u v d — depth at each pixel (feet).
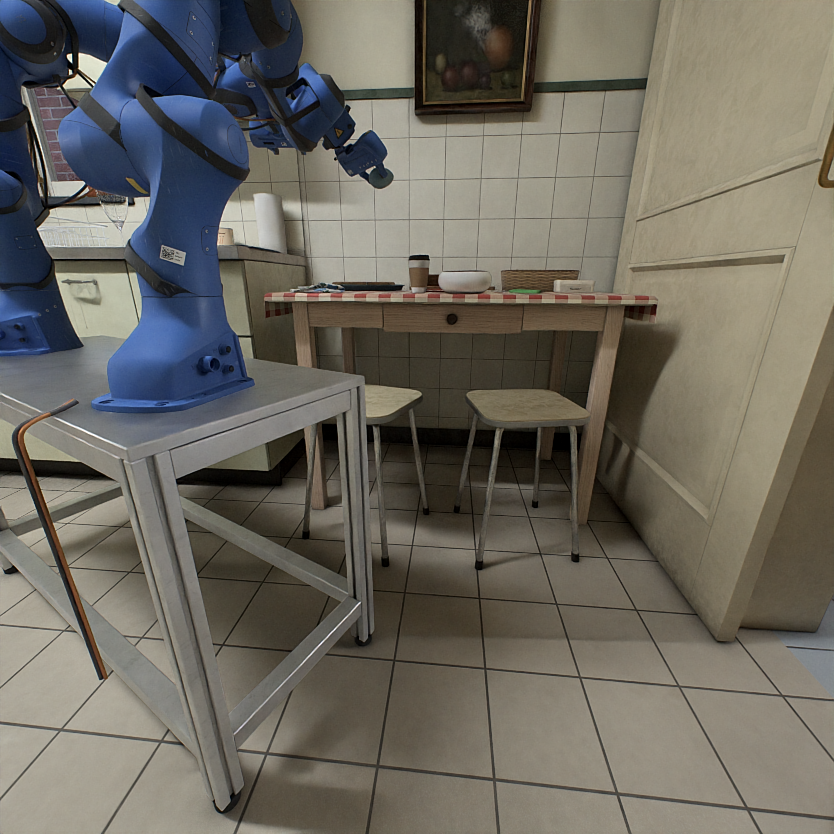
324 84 3.115
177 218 1.706
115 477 1.437
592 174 5.118
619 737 2.349
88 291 4.336
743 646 2.943
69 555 3.883
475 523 4.431
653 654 2.876
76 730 2.372
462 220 5.441
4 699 2.546
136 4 1.614
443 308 3.788
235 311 4.254
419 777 2.155
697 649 2.917
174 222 1.708
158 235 1.713
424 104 4.995
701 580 3.148
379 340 6.108
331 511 4.650
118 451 1.334
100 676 1.945
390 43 4.862
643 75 4.734
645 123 4.369
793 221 2.410
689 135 3.555
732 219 2.942
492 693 2.598
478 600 3.357
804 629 3.058
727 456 2.885
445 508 4.723
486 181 5.258
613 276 5.495
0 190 2.551
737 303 2.881
